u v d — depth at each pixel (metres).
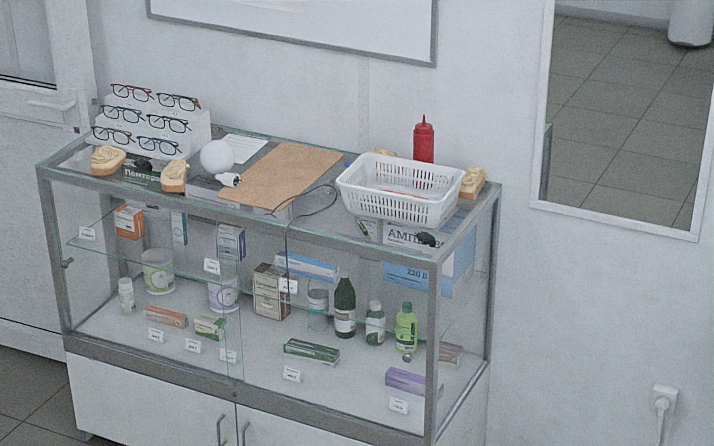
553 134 3.045
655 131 2.921
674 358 3.213
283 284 3.218
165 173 3.159
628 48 2.851
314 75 3.287
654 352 3.232
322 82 3.287
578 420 3.452
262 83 3.376
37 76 3.739
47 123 3.640
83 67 3.479
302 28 3.220
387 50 3.138
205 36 3.386
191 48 3.427
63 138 3.658
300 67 3.295
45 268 3.969
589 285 3.221
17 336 4.167
